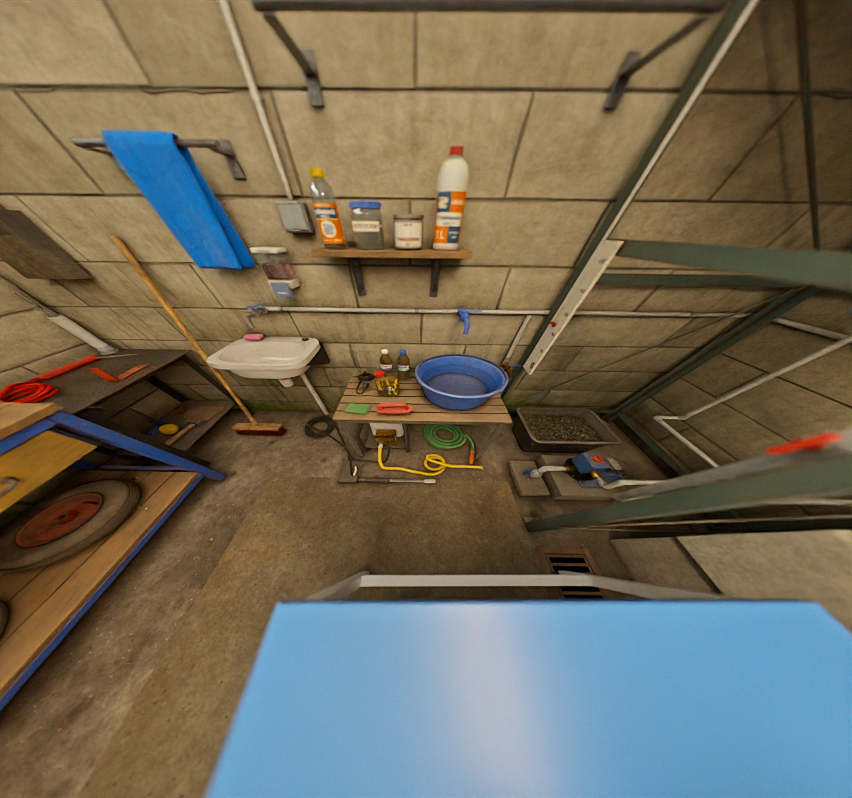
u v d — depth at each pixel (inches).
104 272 33.24
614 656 11.86
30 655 24.14
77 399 32.20
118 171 24.11
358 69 18.68
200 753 23.15
